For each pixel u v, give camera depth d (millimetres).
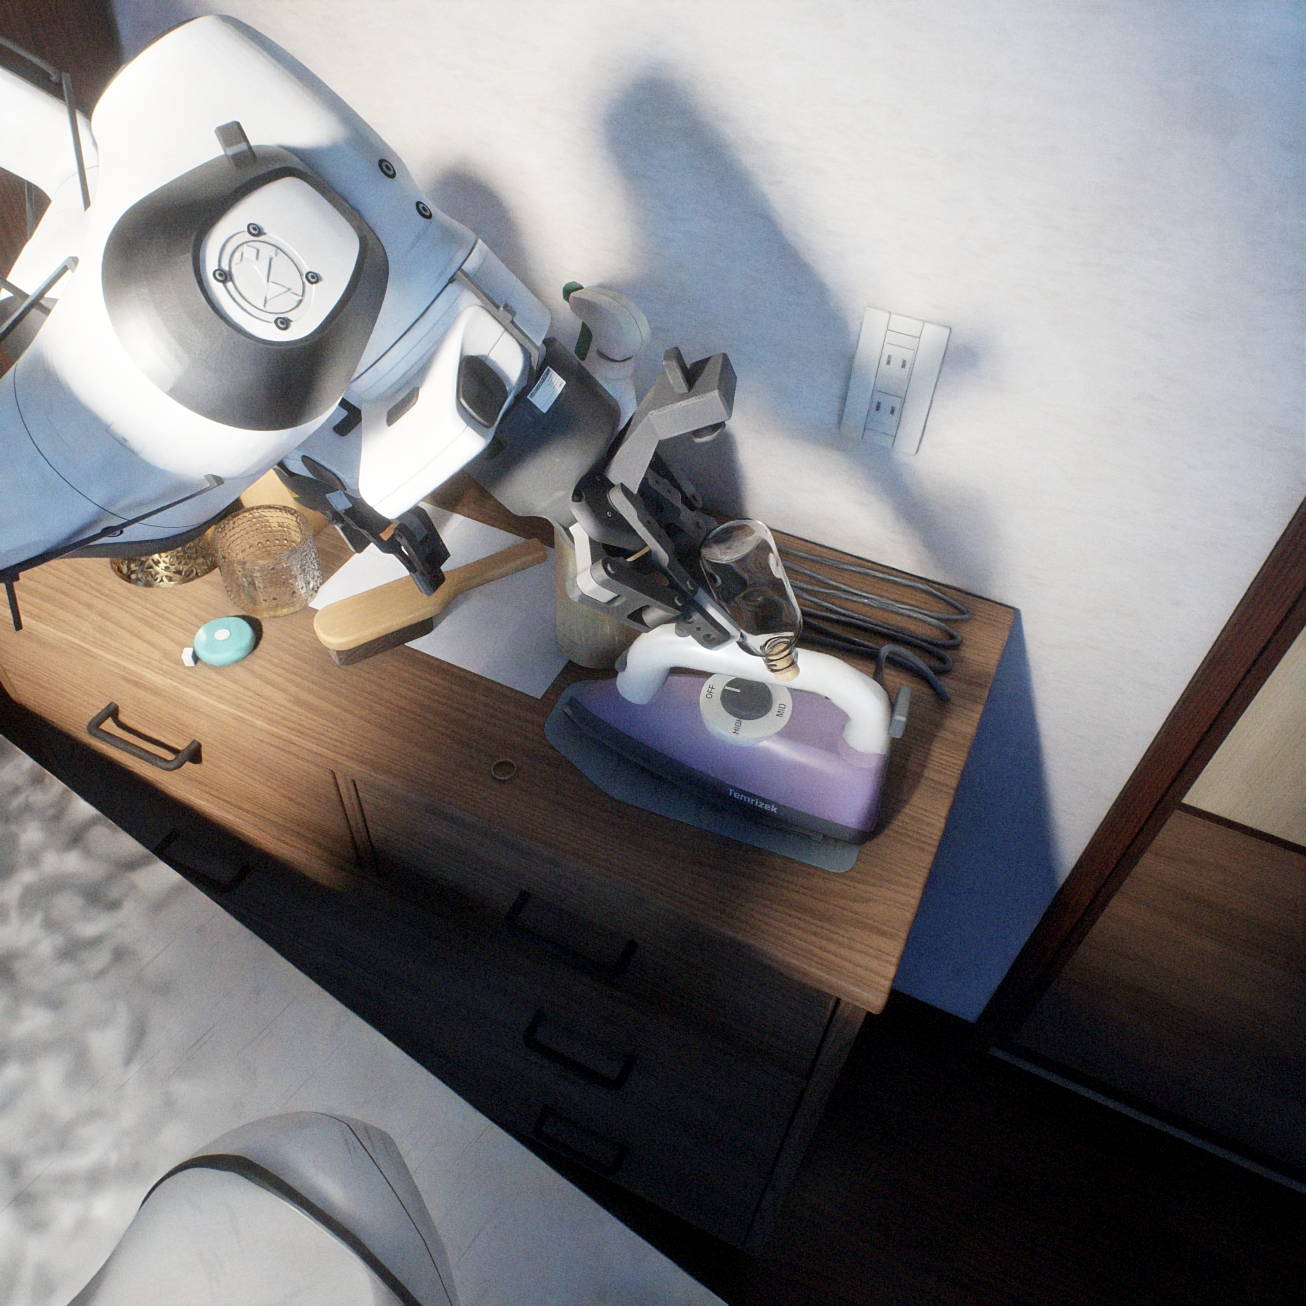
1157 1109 1397
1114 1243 1312
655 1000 855
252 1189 338
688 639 717
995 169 725
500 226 933
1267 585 824
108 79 979
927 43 693
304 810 916
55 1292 645
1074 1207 1340
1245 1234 1326
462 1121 725
